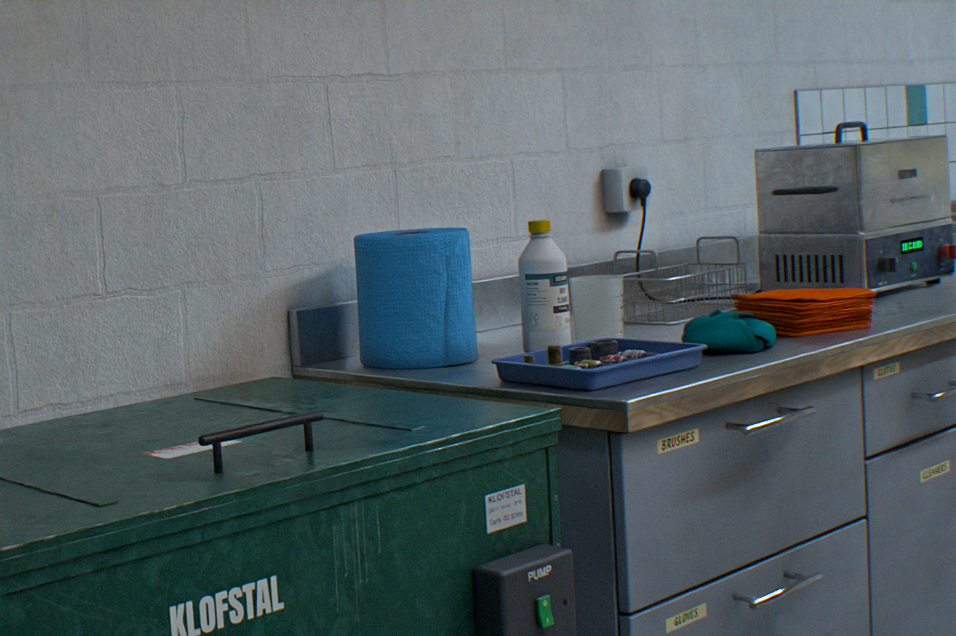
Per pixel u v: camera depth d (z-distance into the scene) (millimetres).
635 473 1729
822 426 1981
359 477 1491
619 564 1731
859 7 3195
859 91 3177
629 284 2656
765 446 1896
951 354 2208
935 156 2524
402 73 2341
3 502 1423
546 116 2551
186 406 1911
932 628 2177
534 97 2533
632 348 1983
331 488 1468
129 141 2026
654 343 1951
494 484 1624
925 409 2158
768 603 1903
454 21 2413
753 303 2150
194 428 1745
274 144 2181
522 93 2514
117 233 2014
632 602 1727
